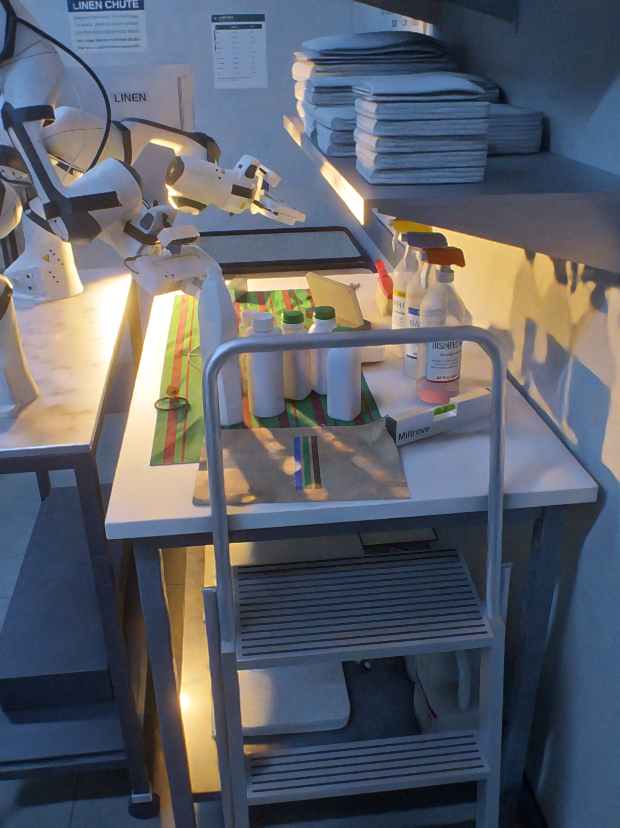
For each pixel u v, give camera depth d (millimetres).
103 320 1814
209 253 3411
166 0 3023
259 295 2094
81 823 1677
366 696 1715
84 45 3057
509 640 1718
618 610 1197
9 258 2988
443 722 1513
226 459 1286
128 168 1363
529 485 1199
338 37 1720
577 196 989
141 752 1588
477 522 1245
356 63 1690
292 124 1815
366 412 1438
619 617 1195
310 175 3385
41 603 1863
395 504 1166
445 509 1180
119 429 3393
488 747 1241
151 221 1391
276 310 1977
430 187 1028
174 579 2448
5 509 2827
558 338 1361
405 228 1581
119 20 3032
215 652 1206
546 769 1535
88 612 1832
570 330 1310
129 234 1410
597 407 1229
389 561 1308
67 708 1695
